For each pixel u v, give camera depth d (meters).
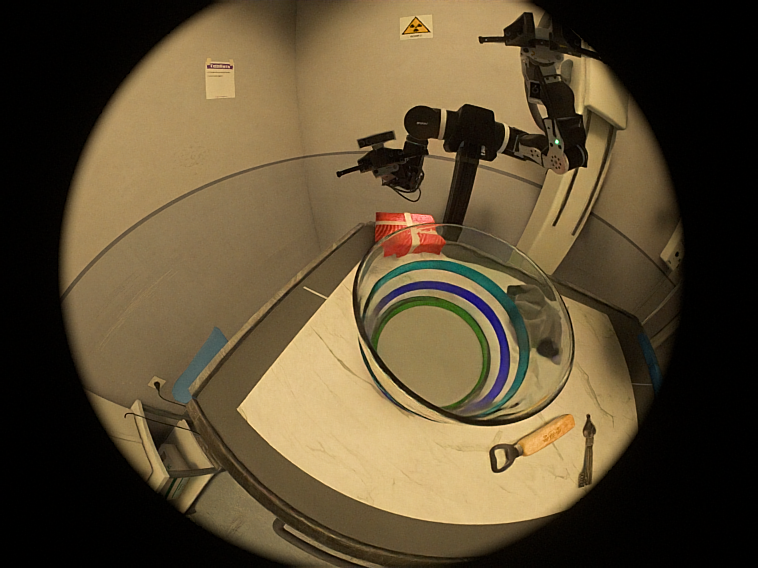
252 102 0.431
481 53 0.202
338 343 0.256
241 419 0.136
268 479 0.075
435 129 0.330
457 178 0.414
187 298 0.494
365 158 0.238
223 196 0.558
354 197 0.955
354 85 0.501
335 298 0.332
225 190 0.556
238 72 0.263
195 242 0.494
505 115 0.350
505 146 0.292
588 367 0.132
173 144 0.238
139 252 0.246
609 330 0.163
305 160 0.915
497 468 0.076
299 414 0.162
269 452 0.109
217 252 0.618
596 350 0.148
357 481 0.094
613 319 0.180
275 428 0.139
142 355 0.232
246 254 0.790
